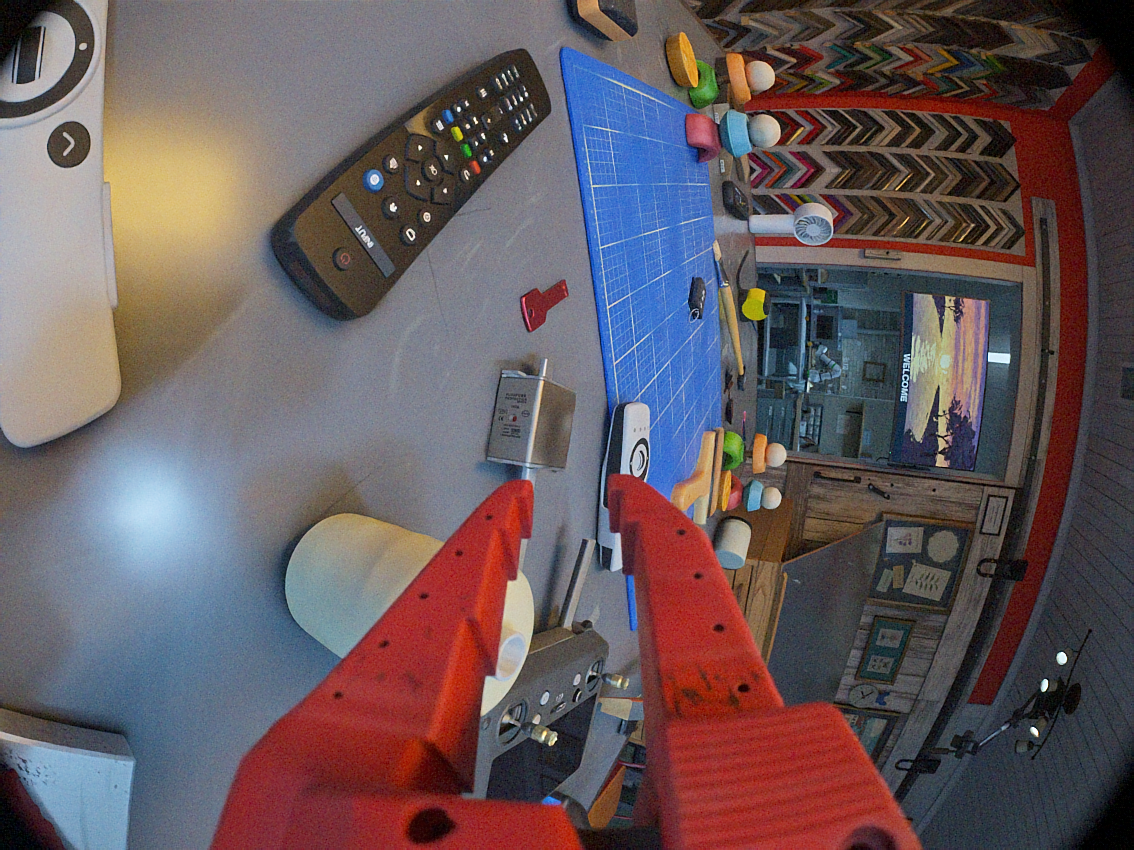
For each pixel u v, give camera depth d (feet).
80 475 0.317
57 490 0.294
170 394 0.403
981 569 6.343
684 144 1.793
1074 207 4.548
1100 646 3.612
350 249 0.521
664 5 1.551
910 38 4.060
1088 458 5.032
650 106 1.434
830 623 6.508
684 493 1.972
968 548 6.390
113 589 0.345
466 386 0.834
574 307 1.137
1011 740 5.245
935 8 3.235
